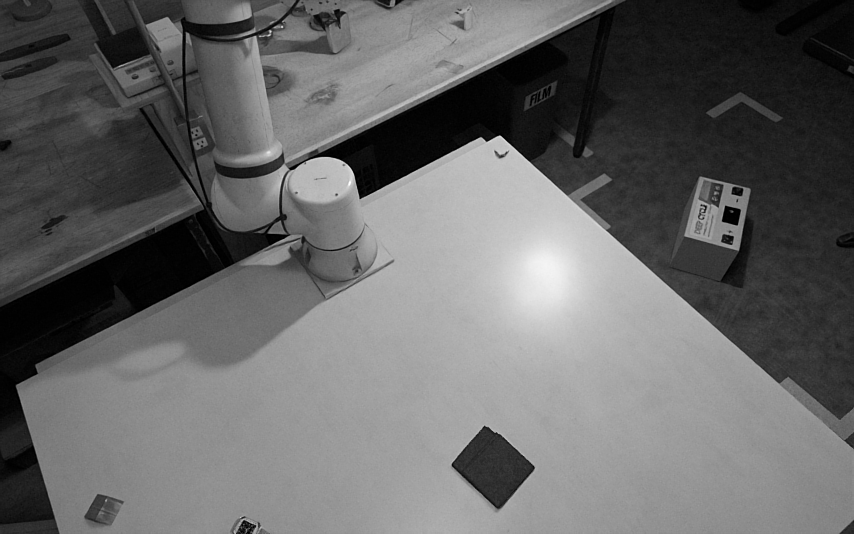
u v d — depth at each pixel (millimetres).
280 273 1620
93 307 1838
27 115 1915
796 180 2702
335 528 1247
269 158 1374
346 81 1960
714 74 3132
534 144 2750
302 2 1670
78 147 1824
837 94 3006
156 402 1422
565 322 1501
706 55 3222
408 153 2897
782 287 2390
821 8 3324
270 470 1320
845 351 2227
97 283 2310
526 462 1299
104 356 1497
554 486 1278
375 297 1565
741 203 2374
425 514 1255
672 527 1226
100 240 1616
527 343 1472
